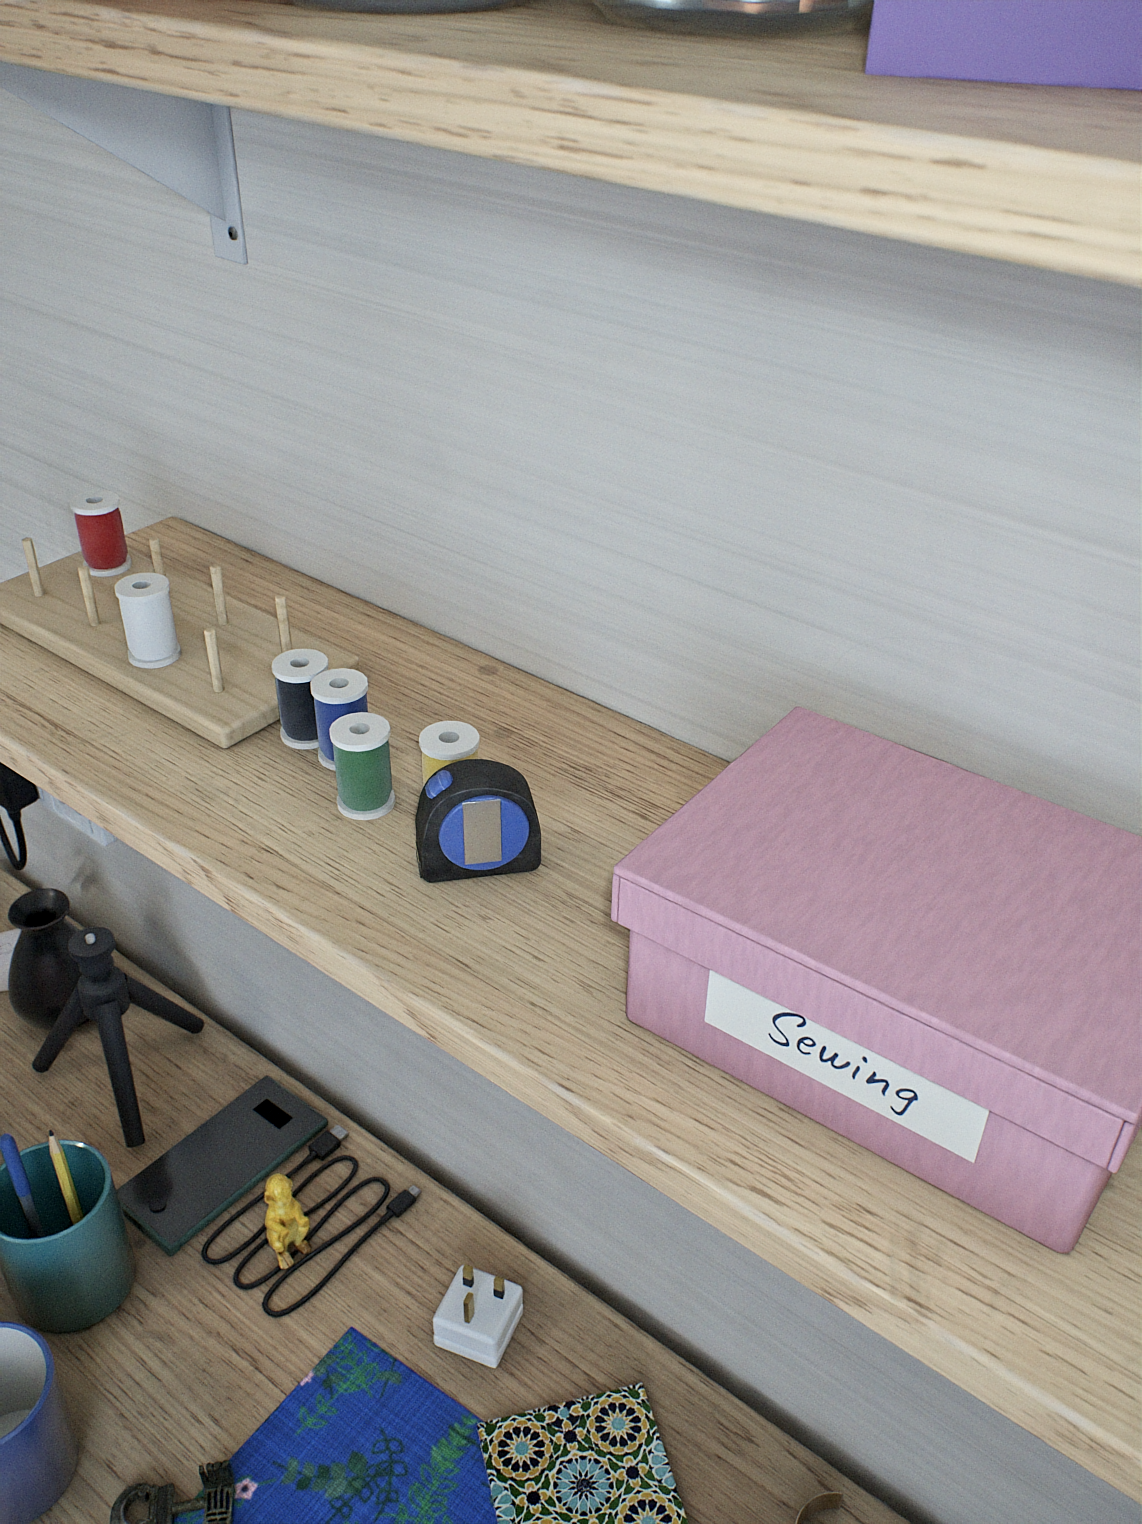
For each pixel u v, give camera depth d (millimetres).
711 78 295
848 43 341
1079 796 534
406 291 641
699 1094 477
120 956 1187
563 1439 836
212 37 353
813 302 511
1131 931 439
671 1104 473
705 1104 473
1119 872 463
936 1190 445
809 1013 437
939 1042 408
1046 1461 730
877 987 416
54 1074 1077
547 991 517
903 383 502
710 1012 473
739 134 273
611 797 618
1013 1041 399
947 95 282
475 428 652
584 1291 928
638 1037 498
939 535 521
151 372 800
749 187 277
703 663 628
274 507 783
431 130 322
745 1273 831
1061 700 520
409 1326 905
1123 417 458
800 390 531
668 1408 861
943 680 549
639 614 639
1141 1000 414
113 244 768
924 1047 413
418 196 610
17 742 646
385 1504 809
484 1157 975
